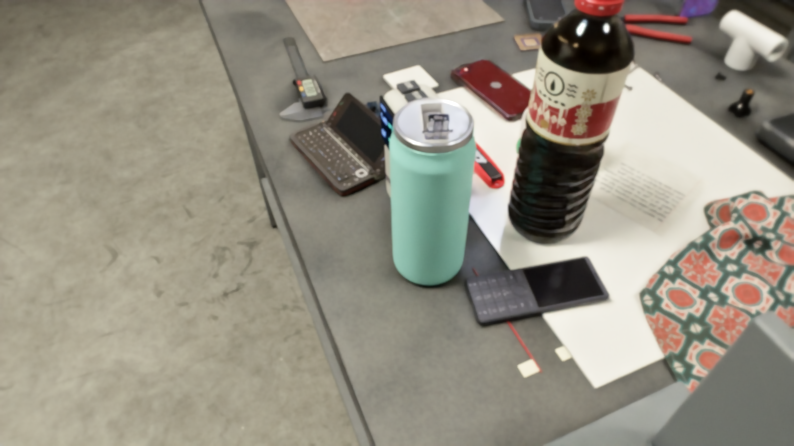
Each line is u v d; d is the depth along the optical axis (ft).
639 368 1.591
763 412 0.983
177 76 7.832
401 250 1.718
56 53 8.335
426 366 1.610
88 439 4.274
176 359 4.745
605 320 1.697
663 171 2.159
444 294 1.785
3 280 5.358
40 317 5.057
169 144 6.774
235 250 5.584
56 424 4.358
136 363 4.723
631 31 2.903
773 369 0.934
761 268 1.808
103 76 7.865
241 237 5.704
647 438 1.358
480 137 2.322
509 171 2.173
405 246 1.684
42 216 5.953
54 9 9.355
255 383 4.583
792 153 2.149
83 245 5.658
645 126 2.360
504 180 2.114
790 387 0.912
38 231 5.802
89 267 5.457
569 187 1.702
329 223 2.007
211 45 8.417
